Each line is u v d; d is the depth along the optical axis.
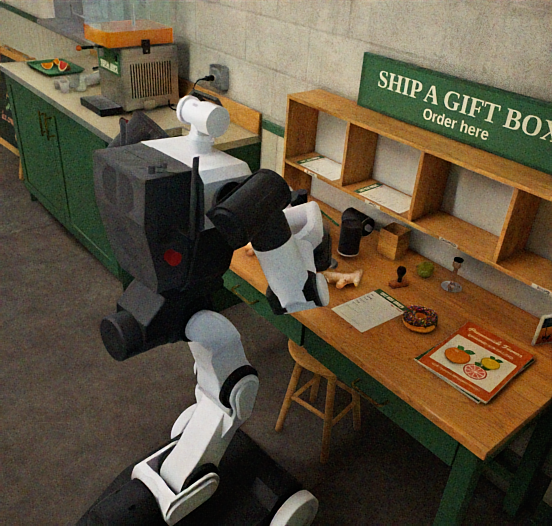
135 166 1.163
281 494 1.854
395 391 1.530
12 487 2.060
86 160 2.898
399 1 1.873
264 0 2.366
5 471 2.115
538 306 1.808
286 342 2.835
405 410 1.552
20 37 4.749
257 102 2.605
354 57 2.089
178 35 2.938
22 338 2.747
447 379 1.535
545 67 1.579
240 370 1.672
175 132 2.662
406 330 1.726
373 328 1.725
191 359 2.690
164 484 1.711
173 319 1.377
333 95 2.200
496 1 1.628
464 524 2.039
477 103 1.735
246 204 1.109
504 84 1.684
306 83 2.322
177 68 2.846
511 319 1.804
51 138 3.186
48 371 2.568
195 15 2.771
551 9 1.522
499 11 1.630
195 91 1.282
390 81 1.959
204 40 2.776
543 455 1.898
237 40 2.581
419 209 1.900
